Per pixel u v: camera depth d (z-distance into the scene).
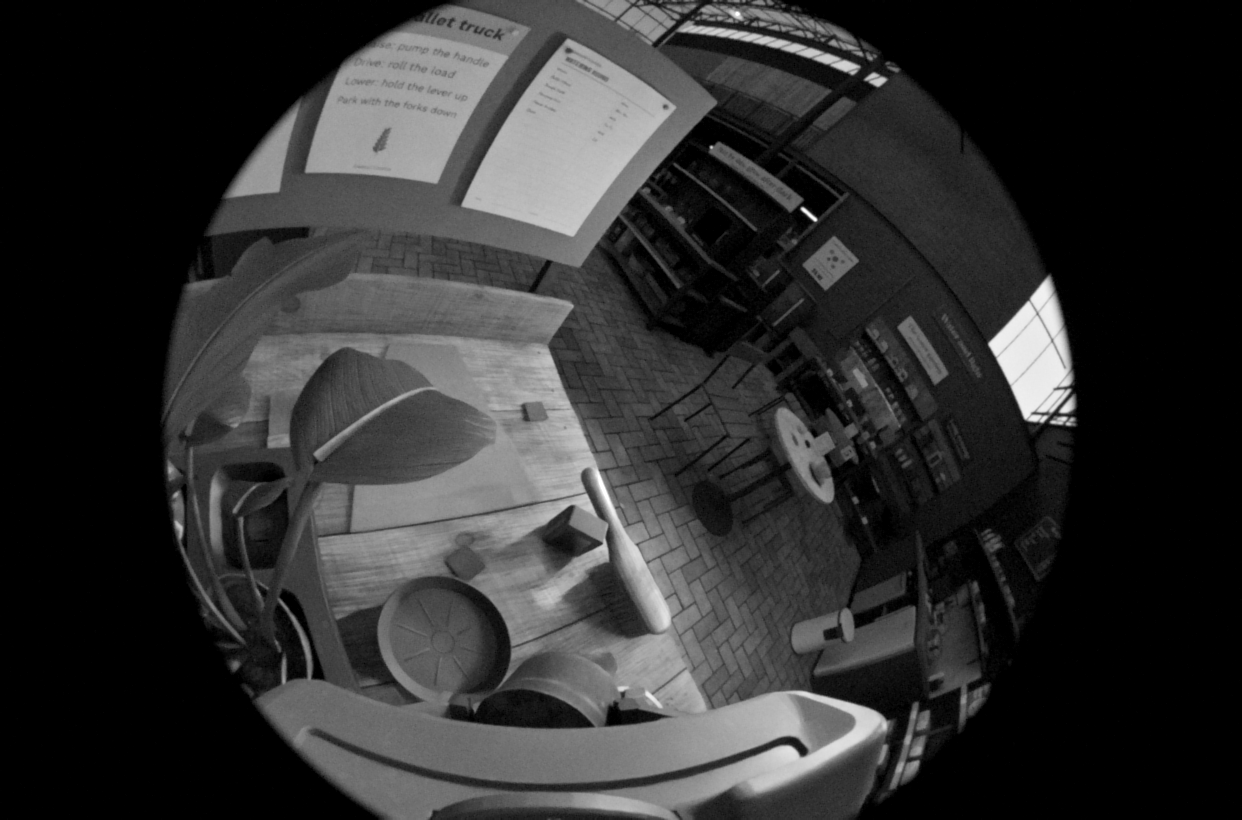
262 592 0.150
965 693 0.524
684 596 1.582
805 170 4.118
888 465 3.728
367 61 0.106
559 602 0.445
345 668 0.192
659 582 1.547
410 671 0.252
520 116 0.291
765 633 1.755
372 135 0.210
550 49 0.206
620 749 0.068
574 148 0.370
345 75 0.104
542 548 0.481
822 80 3.417
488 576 0.408
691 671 1.334
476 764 0.050
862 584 2.705
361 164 0.237
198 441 0.068
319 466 0.073
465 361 0.580
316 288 0.084
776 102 4.503
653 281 2.927
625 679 0.421
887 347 3.522
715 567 1.830
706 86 5.040
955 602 1.647
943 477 2.960
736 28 4.282
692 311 3.079
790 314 4.277
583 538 0.453
